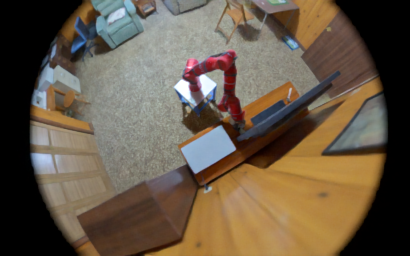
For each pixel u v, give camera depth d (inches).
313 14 60.41
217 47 88.92
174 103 82.84
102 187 64.88
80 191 48.01
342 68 60.08
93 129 80.24
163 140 79.62
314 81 85.56
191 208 35.29
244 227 15.47
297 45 88.33
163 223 18.50
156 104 82.86
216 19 93.67
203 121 81.14
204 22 93.10
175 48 89.08
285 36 89.51
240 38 90.37
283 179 21.90
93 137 78.45
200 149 51.63
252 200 21.76
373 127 11.87
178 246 17.83
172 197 26.07
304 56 84.08
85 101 77.56
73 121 63.07
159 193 22.04
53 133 44.71
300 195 14.57
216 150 51.55
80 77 87.72
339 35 48.81
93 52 91.40
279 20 90.53
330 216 8.27
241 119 47.41
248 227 15.00
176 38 90.59
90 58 90.44
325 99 83.49
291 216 12.17
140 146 79.11
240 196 26.38
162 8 97.26
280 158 33.41
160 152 78.60
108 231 17.93
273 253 8.79
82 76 87.78
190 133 80.16
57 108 73.09
